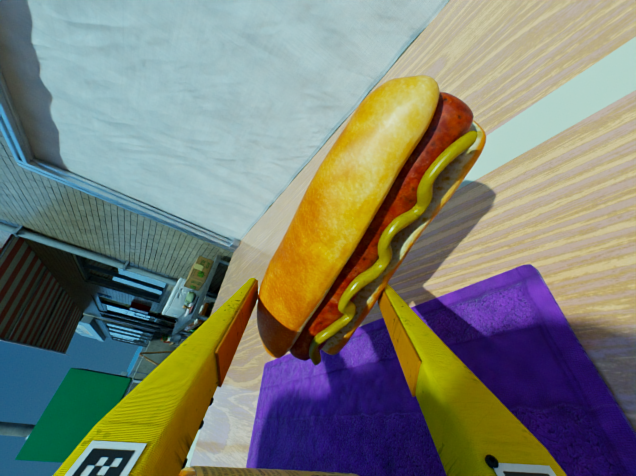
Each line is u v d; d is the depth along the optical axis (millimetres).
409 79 87
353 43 409
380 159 92
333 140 525
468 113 91
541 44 194
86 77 523
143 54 470
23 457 3249
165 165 699
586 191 132
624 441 89
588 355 107
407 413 157
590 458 94
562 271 126
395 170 92
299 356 137
